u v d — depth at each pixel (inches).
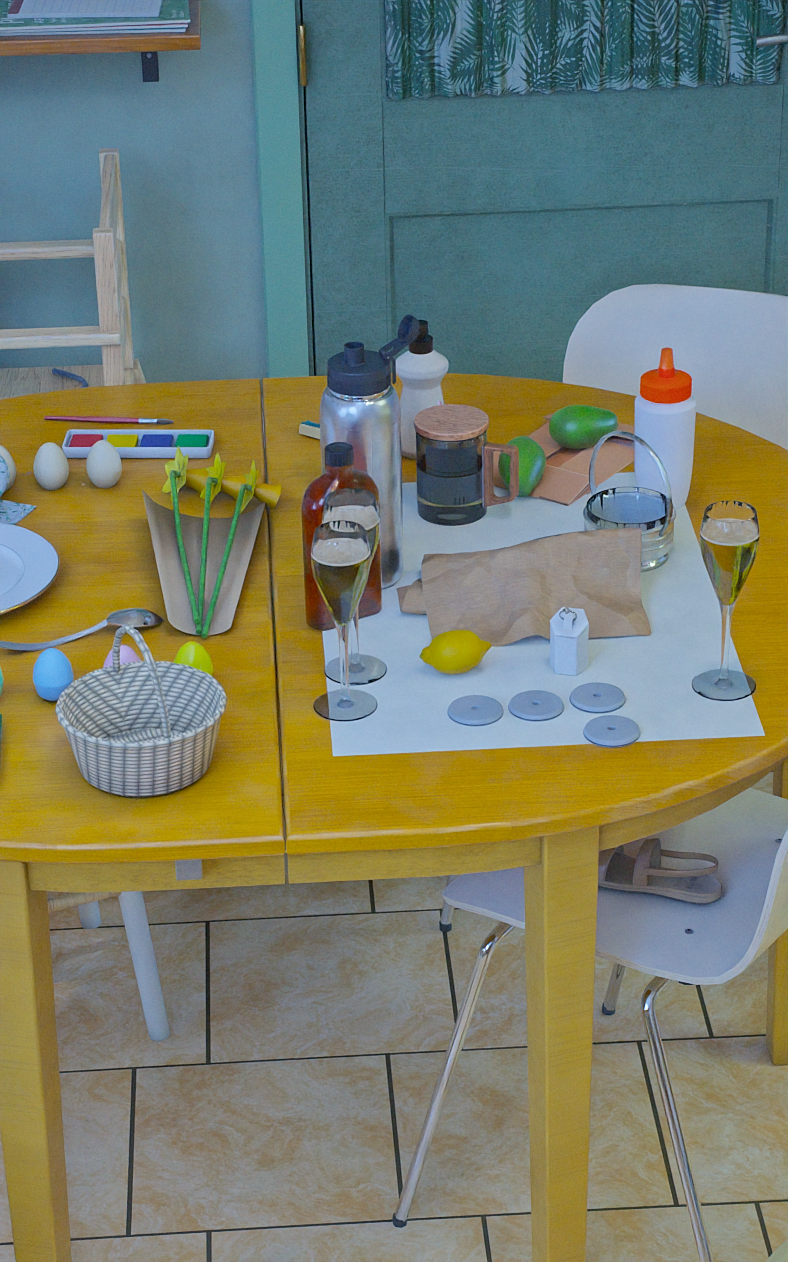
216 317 176.65
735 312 157.14
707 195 174.84
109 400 150.34
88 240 169.07
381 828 112.95
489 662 124.59
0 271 174.47
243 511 138.34
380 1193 138.58
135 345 177.22
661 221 175.93
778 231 176.19
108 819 114.00
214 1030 150.37
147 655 113.55
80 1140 142.65
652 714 120.33
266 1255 134.85
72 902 144.87
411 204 173.98
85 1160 141.29
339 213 173.97
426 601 127.99
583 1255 128.24
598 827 117.49
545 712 120.16
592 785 115.46
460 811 113.94
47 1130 122.69
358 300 176.69
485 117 171.69
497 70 169.65
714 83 170.96
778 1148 140.97
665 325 158.36
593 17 168.65
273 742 119.00
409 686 122.88
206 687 117.79
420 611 128.04
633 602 128.21
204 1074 147.07
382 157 172.47
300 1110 144.30
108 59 168.70
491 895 129.06
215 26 168.14
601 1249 134.73
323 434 127.88
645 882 128.40
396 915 159.36
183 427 147.14
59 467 139.98
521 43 168.99
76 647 126.63
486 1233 135.97
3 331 157.03
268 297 175.50
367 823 113.30
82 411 149.16
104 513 138.47
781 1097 144.46
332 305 176.74
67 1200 126.61
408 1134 142.44
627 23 168.95
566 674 123.41
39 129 170.45
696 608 128.55
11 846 112.69
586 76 170.59
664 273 177.54
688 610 128.40
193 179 172.41
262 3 166.97
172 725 119.30
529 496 139.09
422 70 169.41
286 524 137.00
